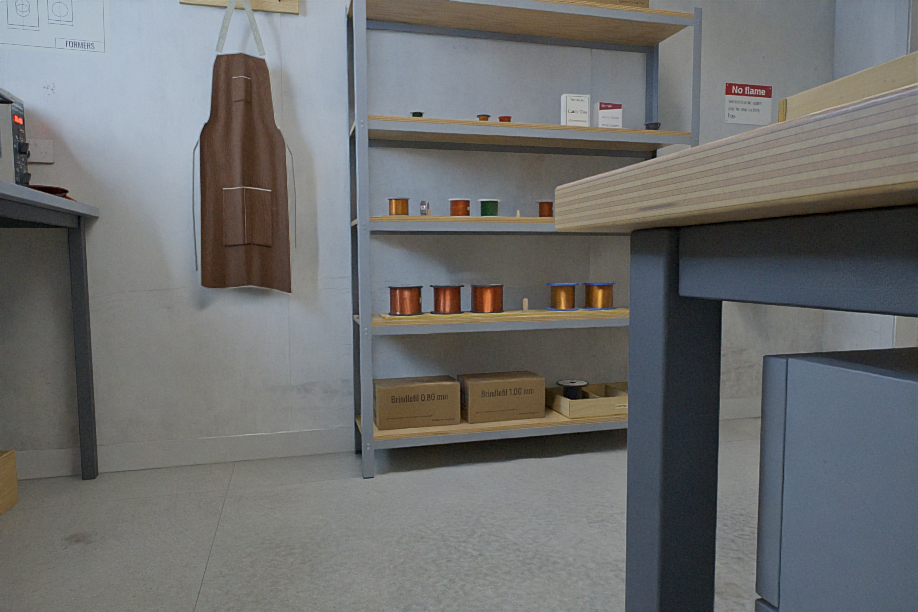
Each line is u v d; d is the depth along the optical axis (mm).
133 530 1663
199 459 2203
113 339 2113
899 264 222
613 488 1944
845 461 290
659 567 364
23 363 2048
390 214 2134
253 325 2228
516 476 2060
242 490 1951
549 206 2271
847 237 243
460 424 2188
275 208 2177
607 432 2581
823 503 303
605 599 1307
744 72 2677
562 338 2548
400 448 2379
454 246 2399
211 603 1302
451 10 2156
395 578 1400
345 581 1388
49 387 2073
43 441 2080
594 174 2530
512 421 2224
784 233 274
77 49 2019
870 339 2654
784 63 2726
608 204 338
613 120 2362
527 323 2160
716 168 252
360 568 1447
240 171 2111
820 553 306
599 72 2502
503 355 2486
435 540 1590
